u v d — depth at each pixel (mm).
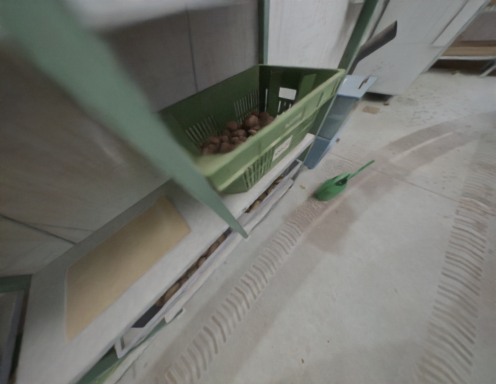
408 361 517
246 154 237
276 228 893
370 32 1275
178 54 343
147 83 332
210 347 613
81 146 312
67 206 358
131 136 95
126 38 270
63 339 281
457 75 1738
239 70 496
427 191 897
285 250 807
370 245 760
